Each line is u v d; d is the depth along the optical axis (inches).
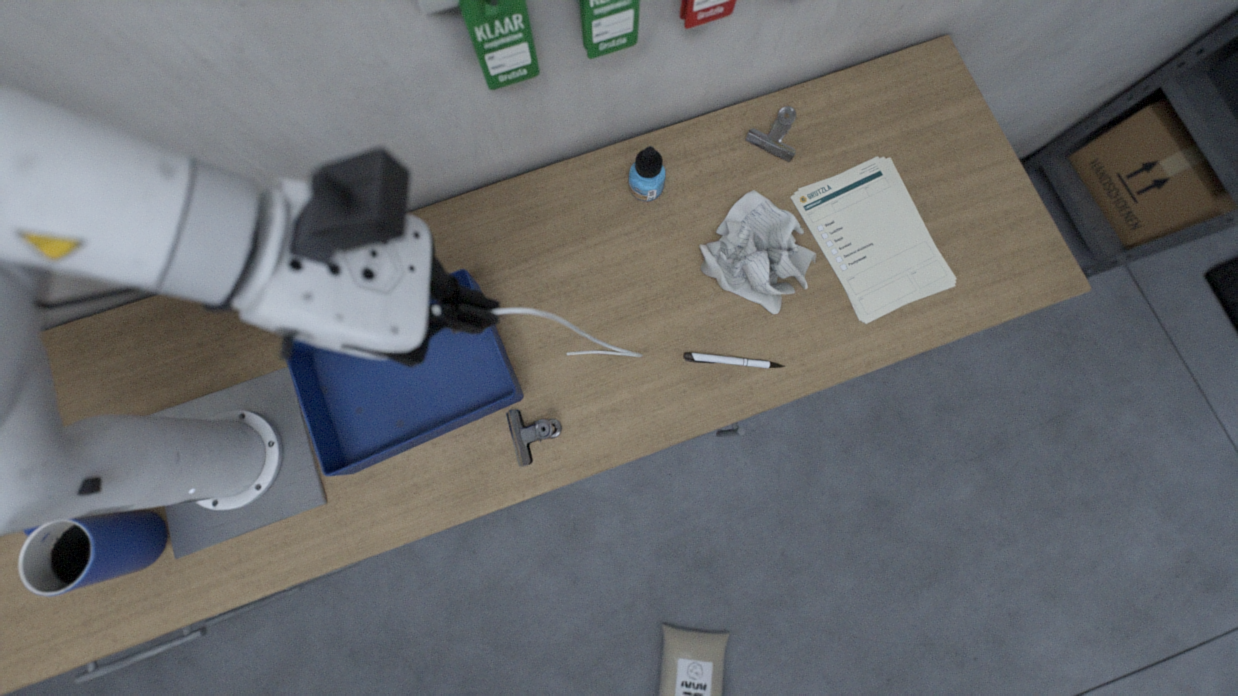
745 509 59.87
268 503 25.60
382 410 26.67
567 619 57.69
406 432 26.45
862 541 59.16
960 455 60.95
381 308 12.95
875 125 29.80
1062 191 62.80
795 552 58.96
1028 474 60.52
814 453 61.04
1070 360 63.05
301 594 58.25
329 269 12.10
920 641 57.17
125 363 27.29
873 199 28.84
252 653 57.13
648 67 24.81
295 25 16.94
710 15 20.94
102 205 9.06
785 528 59.45
